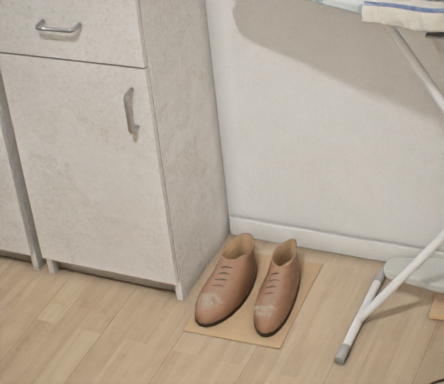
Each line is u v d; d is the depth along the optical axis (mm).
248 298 2773
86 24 2411
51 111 2595
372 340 2602
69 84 2526
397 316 2664
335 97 2647
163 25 2460
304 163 2793
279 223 2935
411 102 2568
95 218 2731
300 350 2598
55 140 2641
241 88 2744
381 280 2756
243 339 2645
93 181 2664
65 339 2711
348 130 2684
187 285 2805
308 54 2611
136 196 2634
